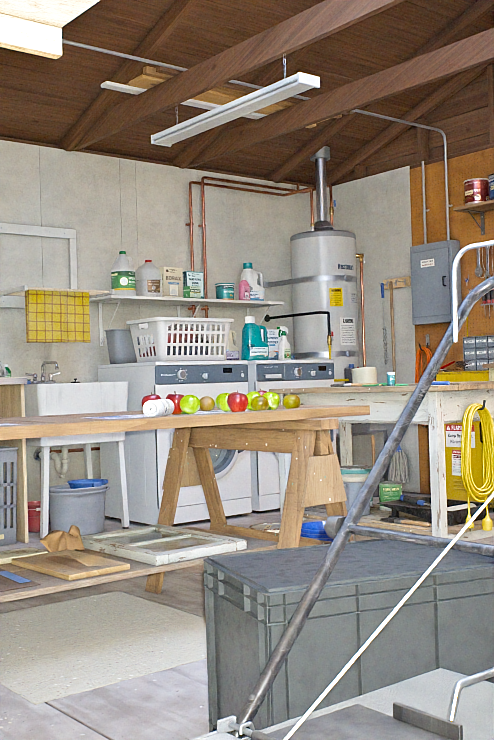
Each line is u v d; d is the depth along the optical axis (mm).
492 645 1952
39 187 5576
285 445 3273
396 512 3896
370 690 1843
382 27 5375
